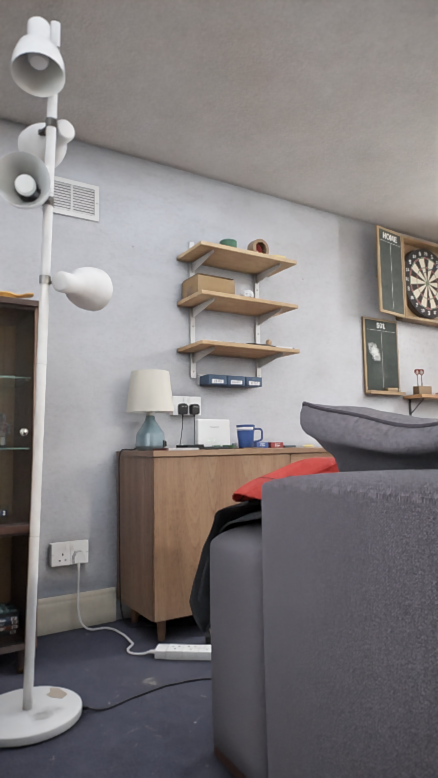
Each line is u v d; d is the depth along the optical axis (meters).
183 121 2.225
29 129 1.526
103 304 1.564
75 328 2.266
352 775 0.840
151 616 1.941
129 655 1.859
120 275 2.397
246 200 2.810
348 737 0.850
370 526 0.825
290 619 0.990
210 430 2.439
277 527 1.036
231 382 2.549
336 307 3.083
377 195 2.921
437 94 2.080
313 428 1.074
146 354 2.428
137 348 2.407
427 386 3.290
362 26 1.734
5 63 1.873
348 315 3.128
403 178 2.738
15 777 1.179
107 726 1.388
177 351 2.508
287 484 1.018
